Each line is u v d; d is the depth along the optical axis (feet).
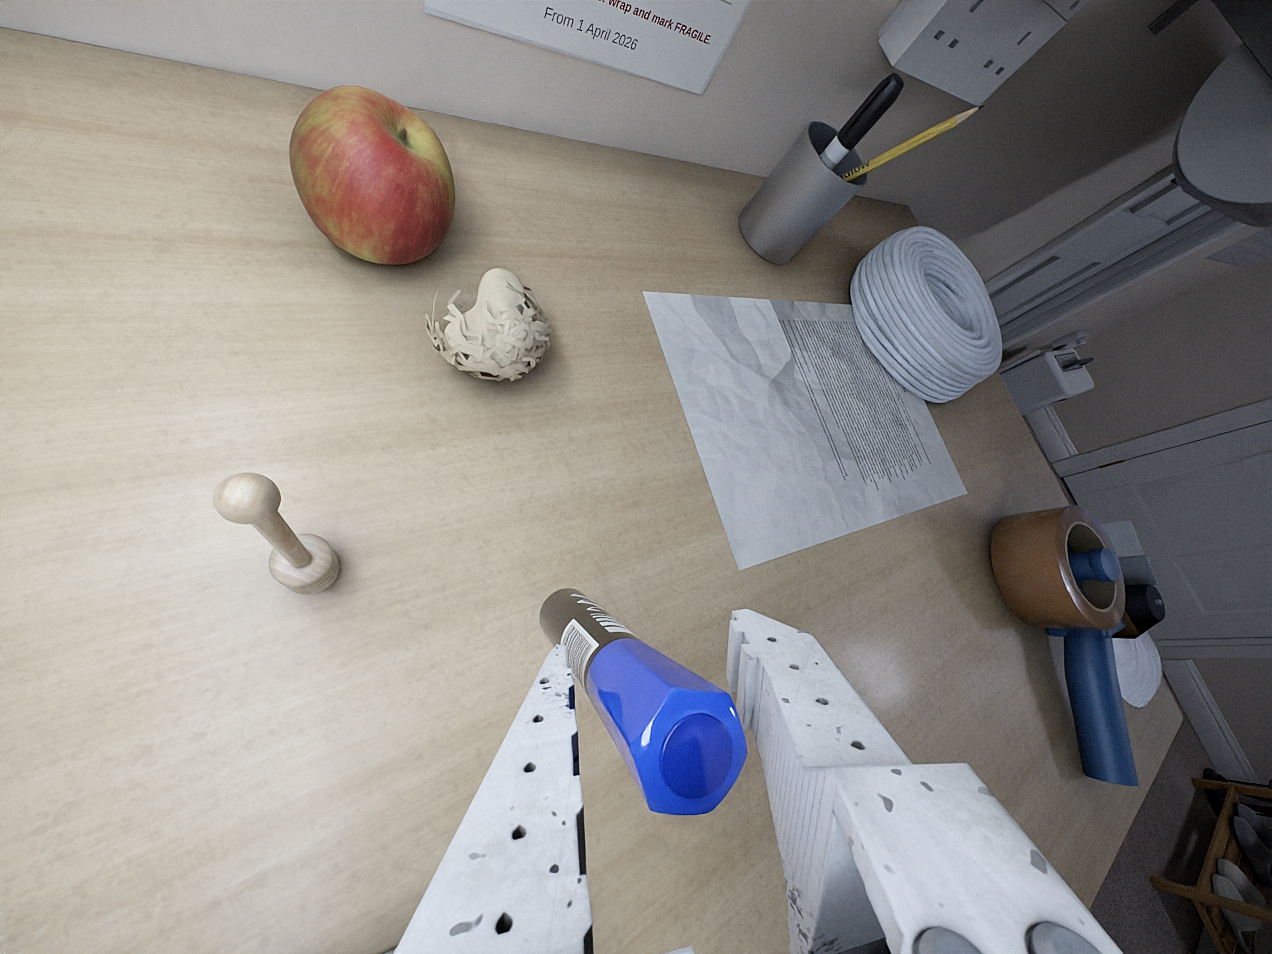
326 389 0.726
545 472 0.844
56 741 0.494
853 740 0.234
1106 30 1.450
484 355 0.746
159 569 0.574
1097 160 2.198
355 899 0.555
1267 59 1.340
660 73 1.096
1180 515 7.262
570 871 0.178
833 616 1.039
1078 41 1.453
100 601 0.542
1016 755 1.157
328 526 0.668
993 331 1.480
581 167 1.155
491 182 1.011
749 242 1.355
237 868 0.522
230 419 0.658
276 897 0.528
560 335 0.959
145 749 0.520
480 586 0.732
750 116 1.304
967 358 1.344
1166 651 7.659
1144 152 2.280
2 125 0.651
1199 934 5.882
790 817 0.235
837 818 0.175
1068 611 1.212
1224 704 7.267
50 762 0.488
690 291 1.184
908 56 1.161
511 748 0.238
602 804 0.707
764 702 0.295
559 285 1.001
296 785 0.565
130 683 0.532
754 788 0.824
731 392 1.128
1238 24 1.368
